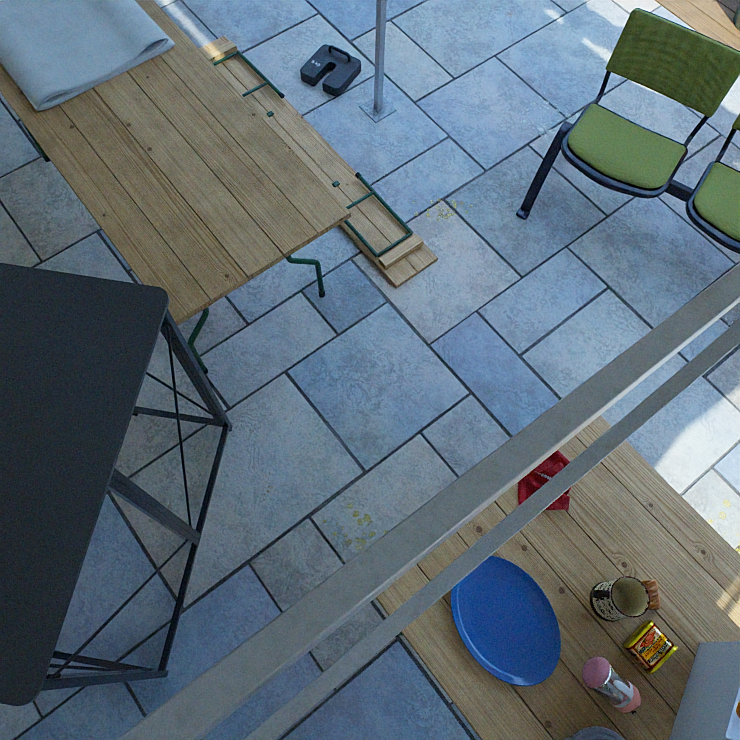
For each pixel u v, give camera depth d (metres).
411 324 2.888
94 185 2.226
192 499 2.556
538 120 3.373
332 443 2.659
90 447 1.538
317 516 2.538
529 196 3.067
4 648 1.361
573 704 1.618
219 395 2.737
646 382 2.793
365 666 2.333
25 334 1.652
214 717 0.171
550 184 3.208
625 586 1.675
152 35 2.449
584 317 2.914
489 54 3.557
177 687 2.291
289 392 2.744
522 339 2.864
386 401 2.736
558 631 1.663
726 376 2.812
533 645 1.666
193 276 2.090
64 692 2.278
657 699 1.627
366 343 2.842
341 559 2.480
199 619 2.381
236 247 2.136
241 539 2.498
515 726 1.597
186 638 2.355
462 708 1.610
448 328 2.879
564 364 2.820
